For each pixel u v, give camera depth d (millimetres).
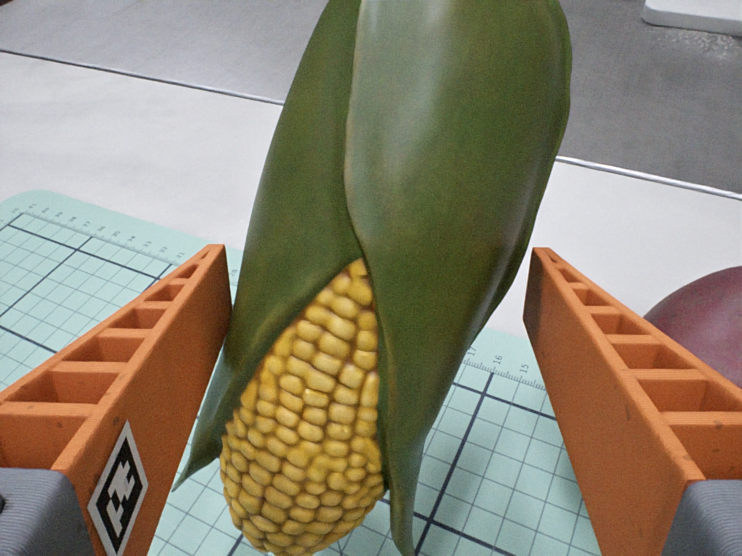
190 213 303
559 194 295
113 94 402
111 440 75
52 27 499
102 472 73
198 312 112
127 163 340
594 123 339
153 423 90
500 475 191
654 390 83
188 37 462
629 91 362
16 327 251
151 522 89
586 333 96
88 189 324
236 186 317
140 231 291
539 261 124
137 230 292
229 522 186
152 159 341
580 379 98
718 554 57
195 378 111
